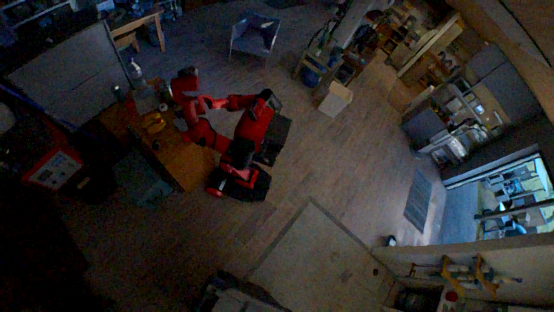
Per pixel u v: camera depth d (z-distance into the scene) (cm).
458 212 325.2
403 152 333.1
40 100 74.5
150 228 167.9
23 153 60.6
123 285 133.9
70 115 103.7
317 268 201.3
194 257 170.7
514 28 55.0
